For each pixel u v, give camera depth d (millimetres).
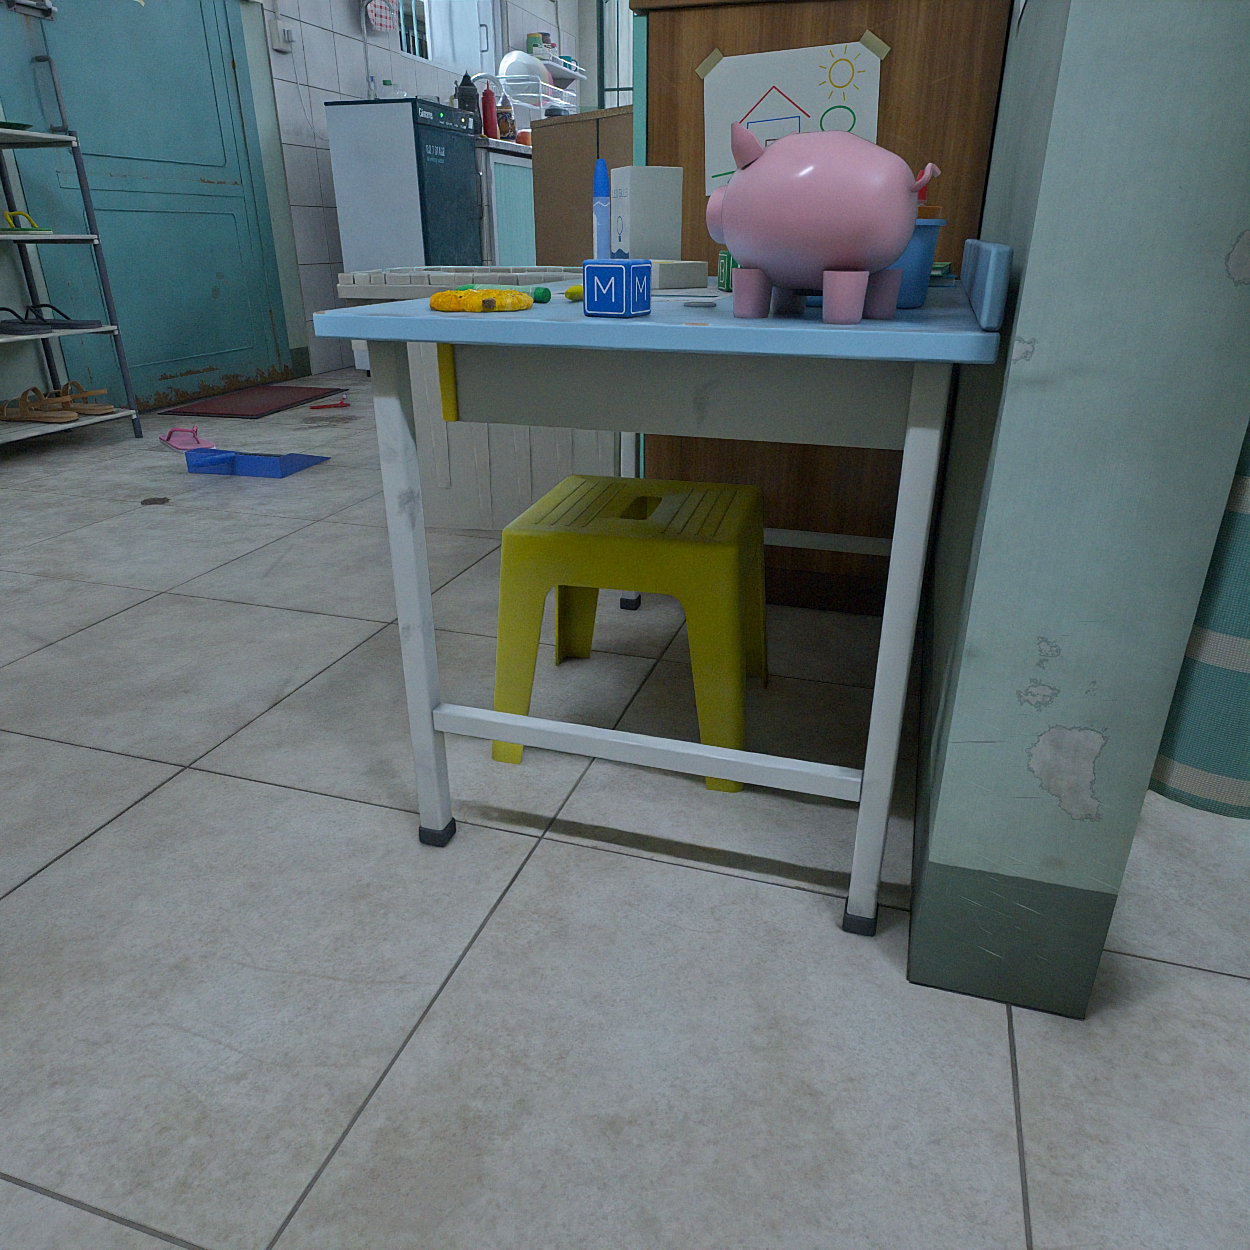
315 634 1257
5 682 1122
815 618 1311
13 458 2231
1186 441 484
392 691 1101
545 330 587
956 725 586
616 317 588
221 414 2743
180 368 2915
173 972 683
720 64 1101
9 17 2257
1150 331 470
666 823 856
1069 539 521
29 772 935
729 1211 517
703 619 850
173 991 666
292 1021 641
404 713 1051
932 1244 500
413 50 8583
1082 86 439
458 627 1280
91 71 2490
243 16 2980
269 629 1273
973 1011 650
